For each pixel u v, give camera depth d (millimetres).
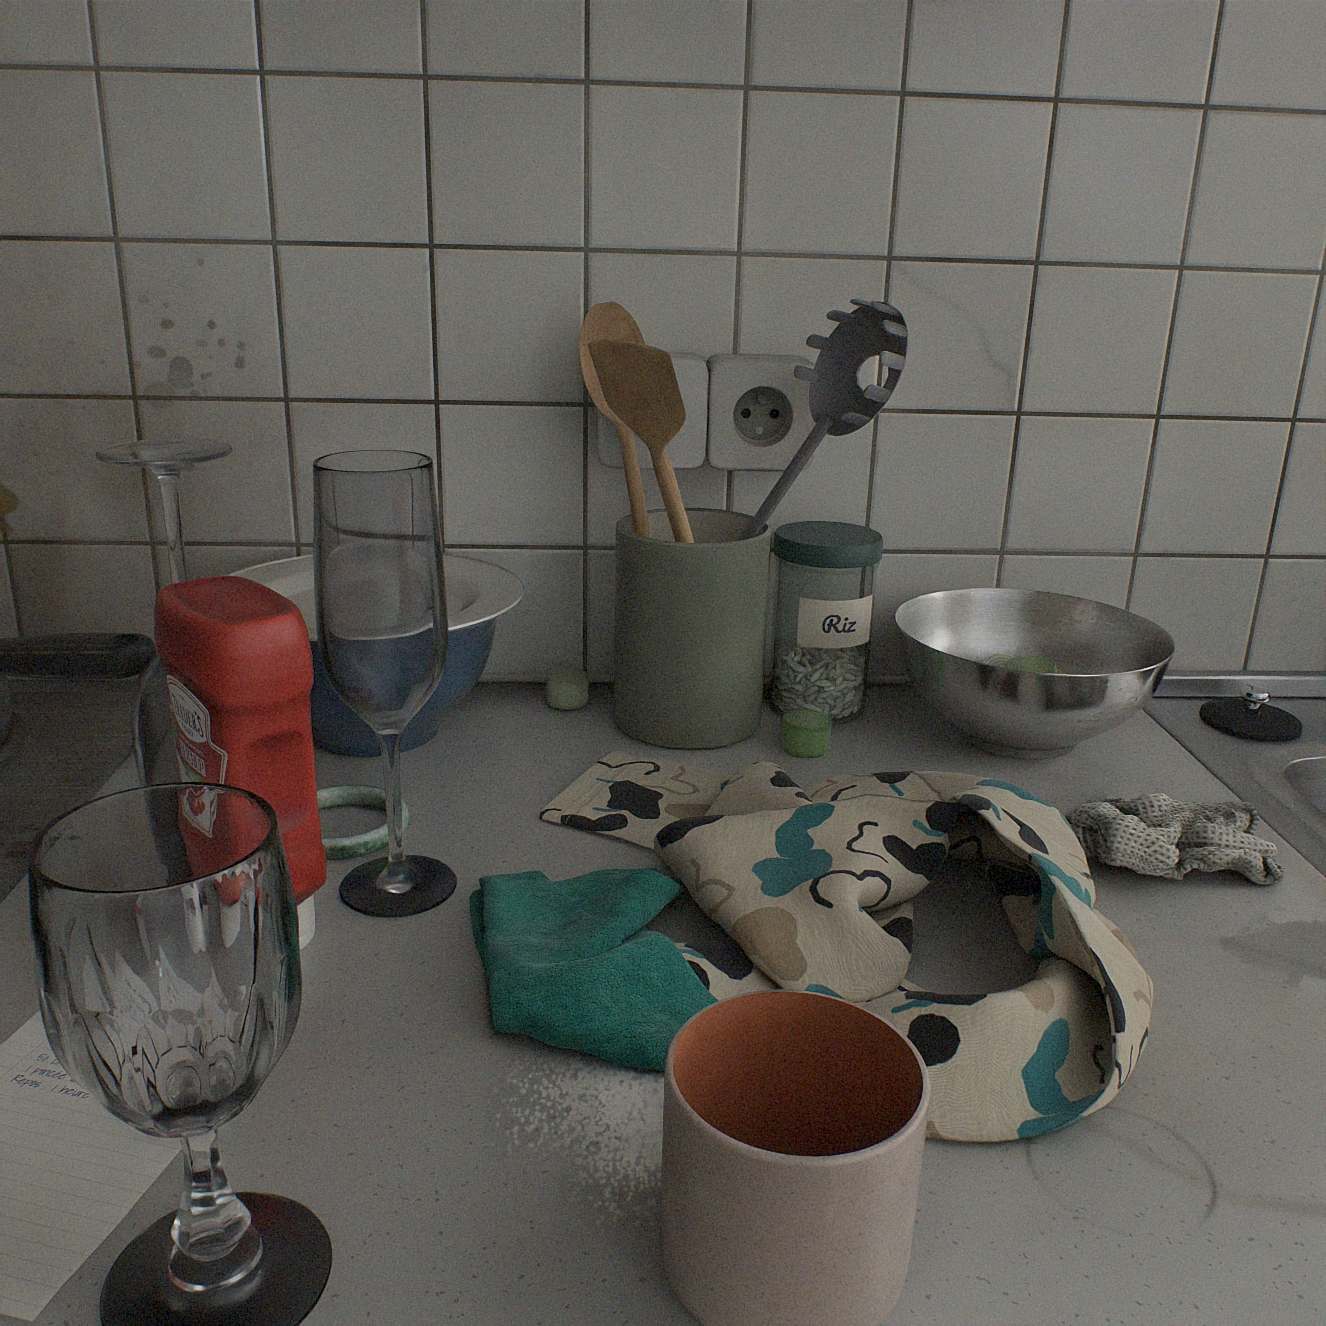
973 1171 433
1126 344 823
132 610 848
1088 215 792
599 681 878
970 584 876
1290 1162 440
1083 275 805
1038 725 723
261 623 479
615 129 759
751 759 762
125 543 832
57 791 685
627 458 769
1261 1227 411
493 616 706
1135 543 872
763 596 765
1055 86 764
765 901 545
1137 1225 411
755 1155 329
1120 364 827
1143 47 758
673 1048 370
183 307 781
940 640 852
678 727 765
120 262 769
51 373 790
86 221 759
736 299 798
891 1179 338
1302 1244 404
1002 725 733
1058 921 500
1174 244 801
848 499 849
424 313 790
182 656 485
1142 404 837
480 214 771
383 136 752
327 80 740
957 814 589
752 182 774
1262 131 780
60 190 752
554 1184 422
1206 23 755
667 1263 372
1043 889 514
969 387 827
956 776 662
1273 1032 513
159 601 506
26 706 800
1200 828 637
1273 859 643
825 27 745
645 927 570
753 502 846
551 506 839
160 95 737
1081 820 647
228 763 490
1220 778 756
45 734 759
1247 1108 468
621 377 662
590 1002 485
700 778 725
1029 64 758
